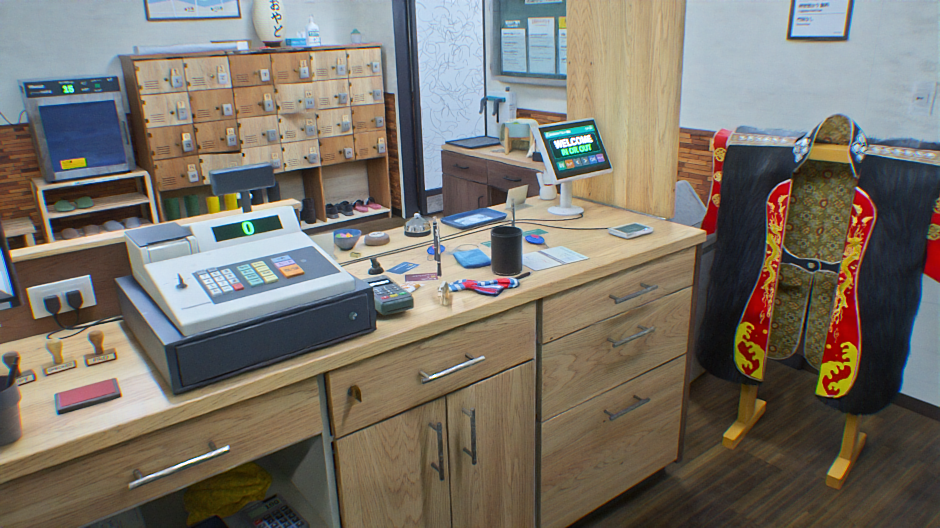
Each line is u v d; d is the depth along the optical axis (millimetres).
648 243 1915
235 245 1447
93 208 4260
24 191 4288
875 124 2550
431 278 1704
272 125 4762
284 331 1283
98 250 1484
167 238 1381
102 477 1131
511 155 3747
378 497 1512
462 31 5355
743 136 2276
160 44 4541
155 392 1211
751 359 2440
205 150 4532
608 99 2187
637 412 2054
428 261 1828
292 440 1338
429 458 1576
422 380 1450
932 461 2378
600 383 1903
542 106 3966
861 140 2066
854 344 2193
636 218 2154
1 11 3991
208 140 4527
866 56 2522
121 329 1472
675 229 2031
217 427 1233
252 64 4572
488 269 1755
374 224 5408
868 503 2187
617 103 2162
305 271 1368
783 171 2198
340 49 4998
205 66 4396
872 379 2175
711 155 3133
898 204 1998
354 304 1362
